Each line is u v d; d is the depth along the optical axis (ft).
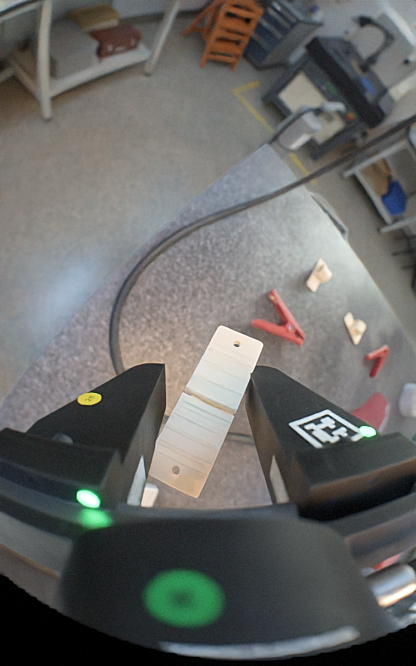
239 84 6.343
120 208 4.063
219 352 0.386
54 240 3.372
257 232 1.568
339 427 0.229
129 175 4.234
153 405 0.284
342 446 0.173
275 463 0.204
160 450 0.275
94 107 3.974
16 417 0.703
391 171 8.919
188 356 1.192
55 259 3.346
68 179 3.600
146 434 0.238
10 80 2.911
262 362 1.417
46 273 3.237
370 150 8.812
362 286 2.118
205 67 5.765
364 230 8.324
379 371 2.082
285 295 1.601
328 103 4.108
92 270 3.655
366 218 8.587
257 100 6.606
